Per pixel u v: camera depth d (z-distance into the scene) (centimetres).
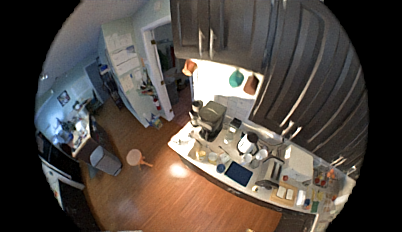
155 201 114.8
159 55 239.3
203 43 40.6
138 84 150.7
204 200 121.8
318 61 14.8
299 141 39.0
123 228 58.2
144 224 79.0
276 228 56.7
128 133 211.2
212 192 131.1
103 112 274.1
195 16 31.5
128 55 116.9
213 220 96.3
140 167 148.3
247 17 22.1
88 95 238.8
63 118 130.9
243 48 32.9
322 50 10.9
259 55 30.5
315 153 32.6
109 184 115.6
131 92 156.9
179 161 170.5
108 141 178.1
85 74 190.5
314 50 13.8
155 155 176.7
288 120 38.5
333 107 16.7
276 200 49.7
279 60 26.5
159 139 202.9
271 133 86.3
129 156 127.5
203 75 94.0
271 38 23.8
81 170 108.3
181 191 132.1
